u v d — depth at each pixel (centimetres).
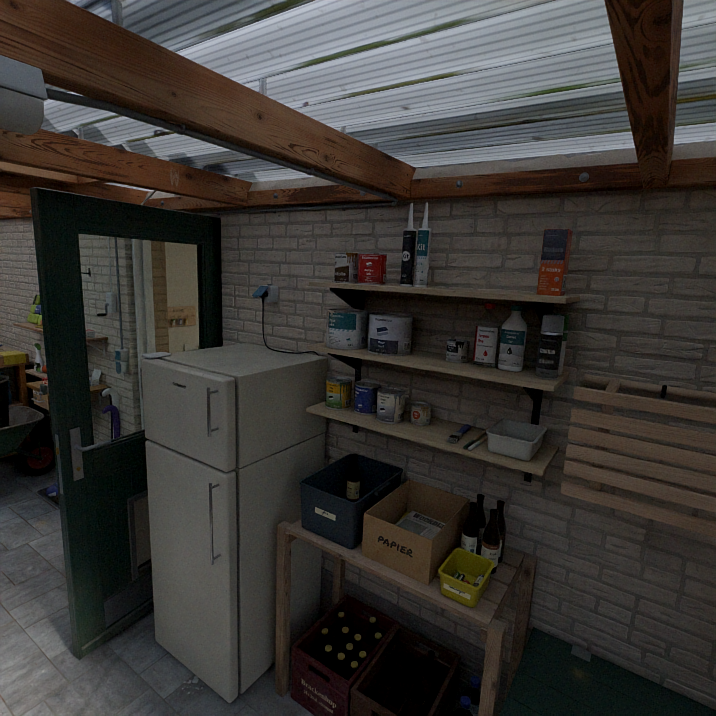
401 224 181.0
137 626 229.1
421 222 175.9
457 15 71.4
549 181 143.9
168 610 204.1
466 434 165.1
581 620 161.4
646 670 151.5
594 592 157.7
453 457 181.7
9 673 200.1
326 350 178.1
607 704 137.8
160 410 185.2
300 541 210.4
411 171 170.6
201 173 198.8
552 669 149.4
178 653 204.3
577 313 148.8
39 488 362.5
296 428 195.8
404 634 201.4
